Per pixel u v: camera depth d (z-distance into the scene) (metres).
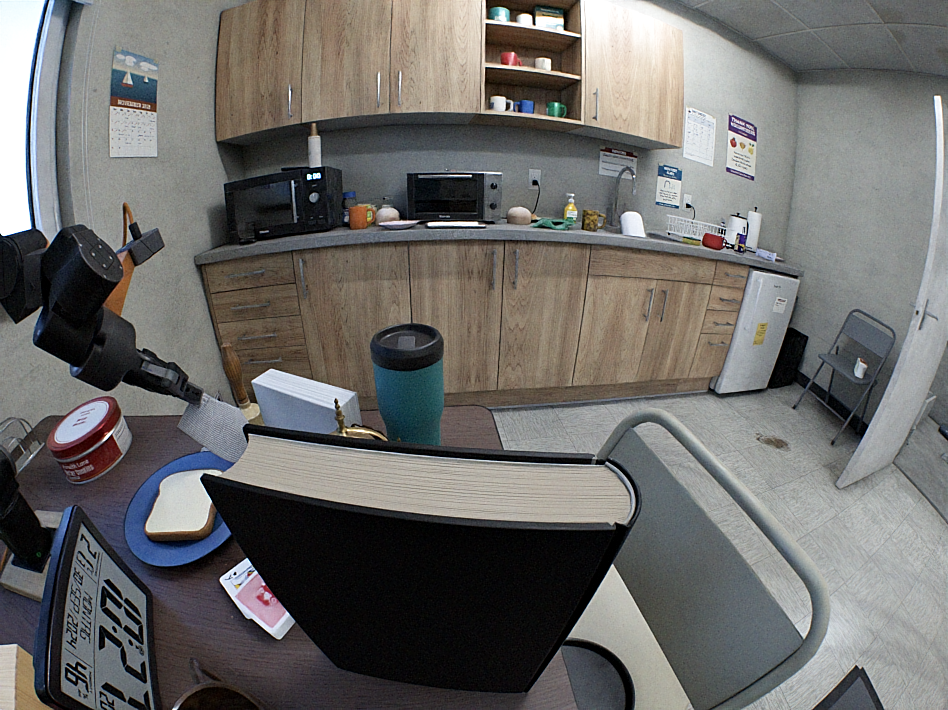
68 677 0.070
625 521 0.106
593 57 1.227
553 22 1.232
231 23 0.908
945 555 0.499
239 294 1.360
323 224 1.385
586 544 0.106
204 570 0.287
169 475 0.370
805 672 0.524
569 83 1.380
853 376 1.336
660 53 1.199
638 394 1.972
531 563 0.113
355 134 1.579
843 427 1.406
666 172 1.822
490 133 1.663
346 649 0.190
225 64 1.020
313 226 1.380
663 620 0.348
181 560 0.274
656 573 0.388
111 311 0.229
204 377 1.333
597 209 1.924
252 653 0.223
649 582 0.392
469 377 1.703
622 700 0.379
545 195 1.861
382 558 0.120
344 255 1.358
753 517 0.295
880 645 0.429
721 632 0.273
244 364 1.520
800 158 1.702
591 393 1.921
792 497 1.191
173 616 0.230
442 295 1.495
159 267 0.985
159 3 0.481
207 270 1.281
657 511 0.424
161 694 0.155
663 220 1.983
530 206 1.886
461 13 1.086
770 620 0.229
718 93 1.540
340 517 0.110
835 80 1.038
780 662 0.194
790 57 1.207
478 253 1.425
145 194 0.832
